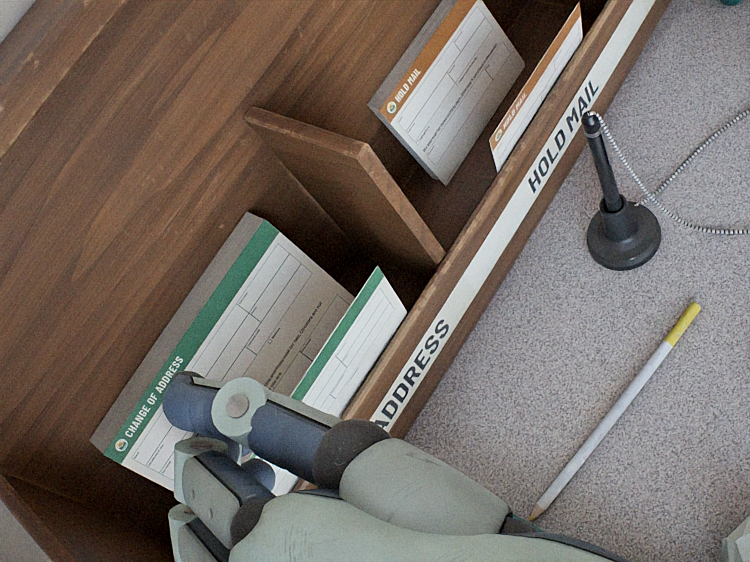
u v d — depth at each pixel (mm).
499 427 604
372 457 159
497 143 584
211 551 178
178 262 561
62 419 533
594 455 562
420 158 680
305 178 599
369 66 631
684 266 597
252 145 573
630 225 601
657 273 605
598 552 135
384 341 576
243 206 588
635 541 521
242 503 165
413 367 604
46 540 456
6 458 508
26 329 488
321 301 624
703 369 555
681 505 519
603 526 536
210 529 174
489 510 146
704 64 671
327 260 678
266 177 594
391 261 669
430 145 673
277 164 597
